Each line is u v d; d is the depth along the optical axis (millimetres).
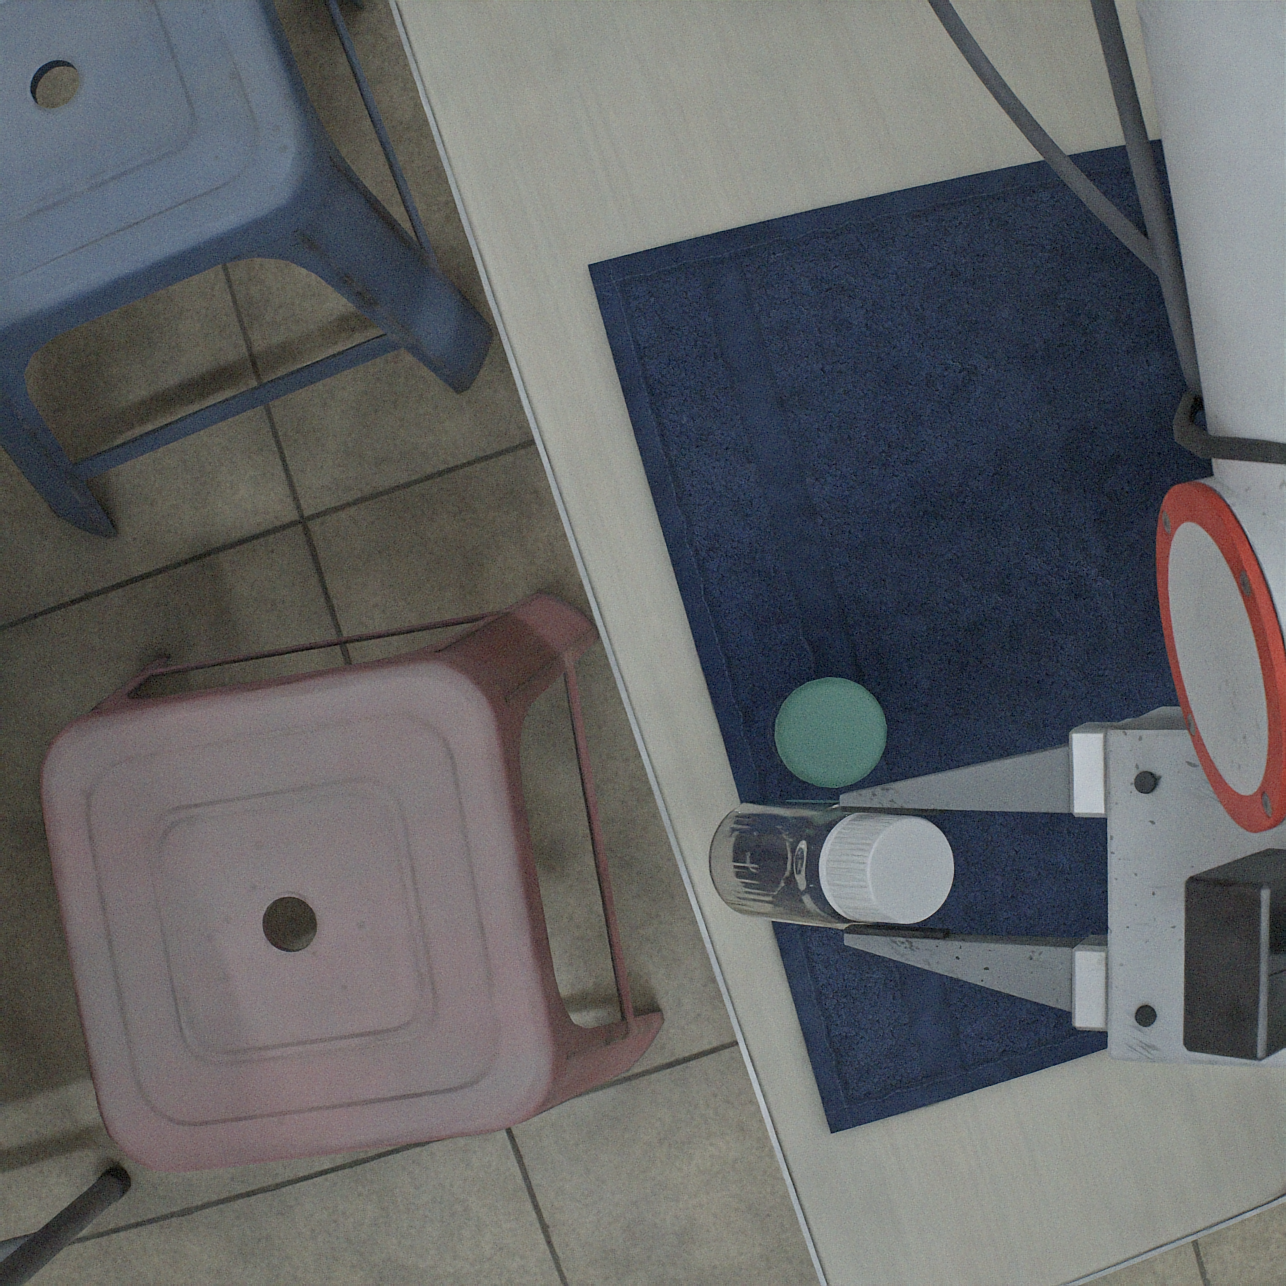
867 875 563
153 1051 1084
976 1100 813
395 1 834
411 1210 1523
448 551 1545
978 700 816
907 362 821
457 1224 1523
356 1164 1525
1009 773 552
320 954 1087
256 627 1543
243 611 1543
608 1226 1522
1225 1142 811
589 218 829
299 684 1093
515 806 1098
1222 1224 809
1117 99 422
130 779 1091
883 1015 810
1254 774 408
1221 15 355
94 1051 1083
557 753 1538
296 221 1131
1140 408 820
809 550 818
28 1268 1238
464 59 832
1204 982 430
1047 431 820
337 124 1560
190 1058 1084
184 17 1110
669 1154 1525
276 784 1091
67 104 1107
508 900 1086
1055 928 811
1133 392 821
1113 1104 812
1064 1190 811
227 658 1375
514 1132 1526
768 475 820
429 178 1558
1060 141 830
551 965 1119
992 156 829
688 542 819
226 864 1089
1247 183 366
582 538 823
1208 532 405
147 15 1109
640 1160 1525
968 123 830
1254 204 367
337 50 1563
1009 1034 810
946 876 574
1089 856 813
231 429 1550
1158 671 815
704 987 1530
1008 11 832
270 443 1549
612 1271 1521
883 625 817
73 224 1104
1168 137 386
